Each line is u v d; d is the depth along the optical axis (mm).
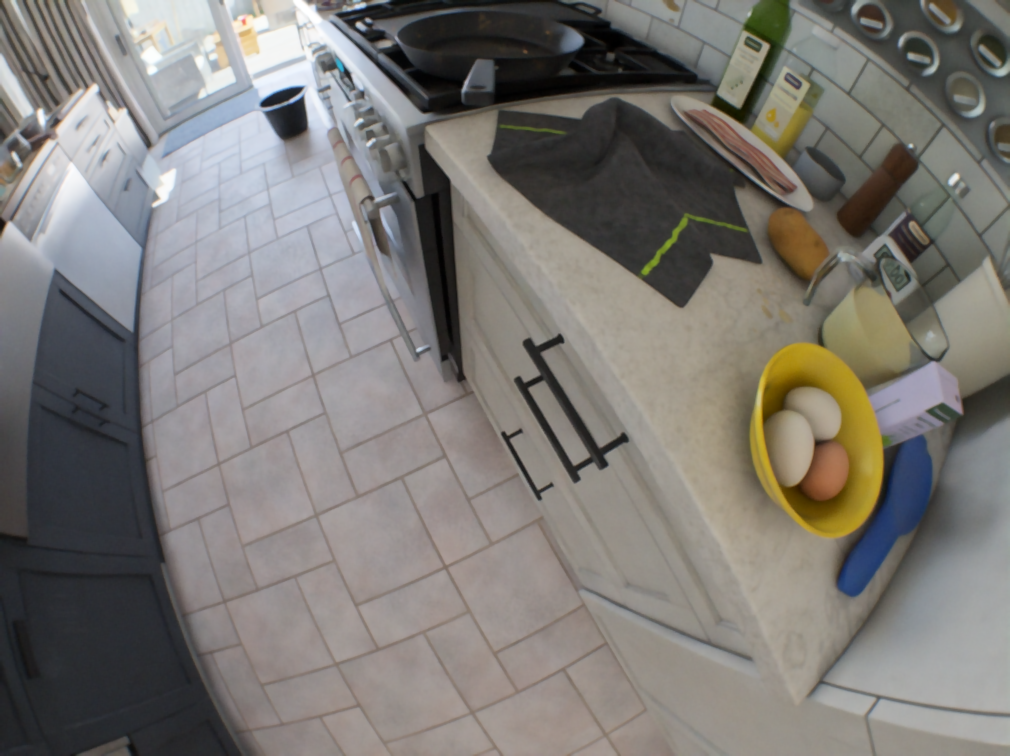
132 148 1363
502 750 756
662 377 272
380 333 1321
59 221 753
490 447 1164
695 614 353
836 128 370
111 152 1108
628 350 280
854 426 216
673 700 509
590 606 819
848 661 155
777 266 331
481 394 1056
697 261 311
